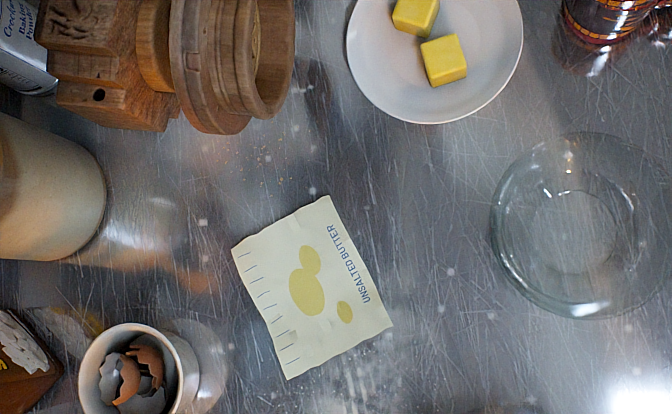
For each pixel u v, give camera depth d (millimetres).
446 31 574
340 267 569
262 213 592
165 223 609
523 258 544
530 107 559
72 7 481
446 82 563
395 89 574
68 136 640
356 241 573
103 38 474
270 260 579
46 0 486
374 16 584
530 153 554
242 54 475
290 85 602
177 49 468
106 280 613
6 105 657
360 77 572
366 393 555
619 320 524
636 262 527
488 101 545
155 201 614
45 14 484
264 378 573
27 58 598
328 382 562
